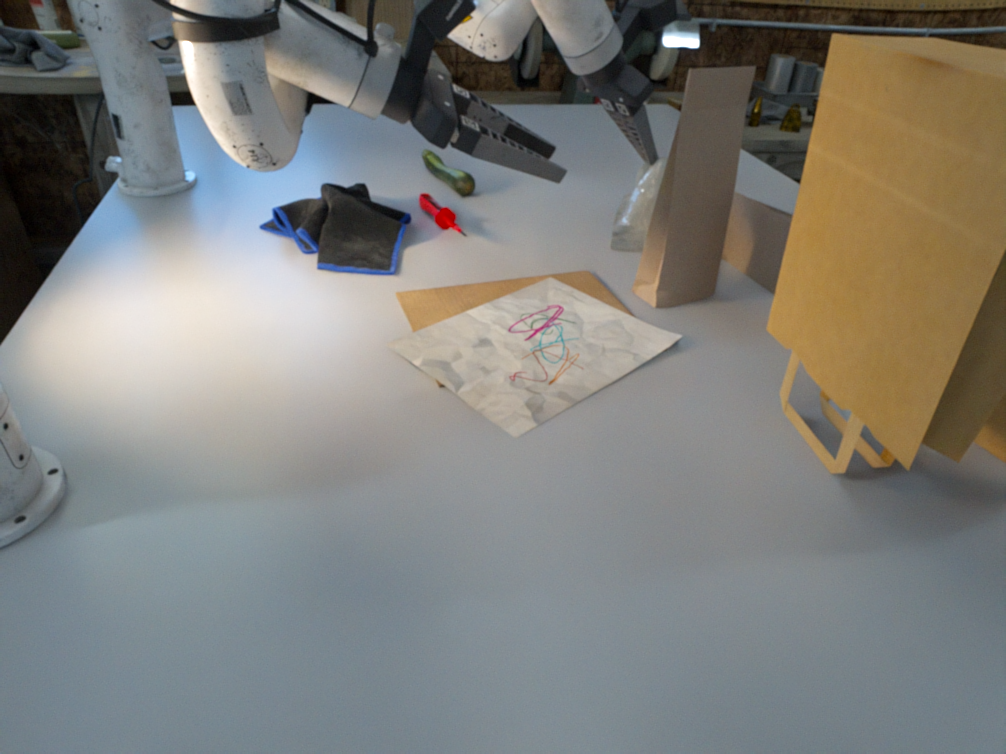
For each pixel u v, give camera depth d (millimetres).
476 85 2340
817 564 536
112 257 913
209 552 516
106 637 452
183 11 539
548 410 682
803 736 421
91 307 803
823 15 2440
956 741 422
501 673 447
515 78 2006
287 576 501
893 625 492
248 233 998
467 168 1298
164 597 481
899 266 508
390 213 1019
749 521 571
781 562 536
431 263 950
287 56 608
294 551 520
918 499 603
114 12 944
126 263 901
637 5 859
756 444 655
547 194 1203
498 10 800
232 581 495
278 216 997
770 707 436
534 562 522
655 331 814
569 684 443
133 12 961
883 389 545
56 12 1968
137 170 1085
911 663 466
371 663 448
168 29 1043
